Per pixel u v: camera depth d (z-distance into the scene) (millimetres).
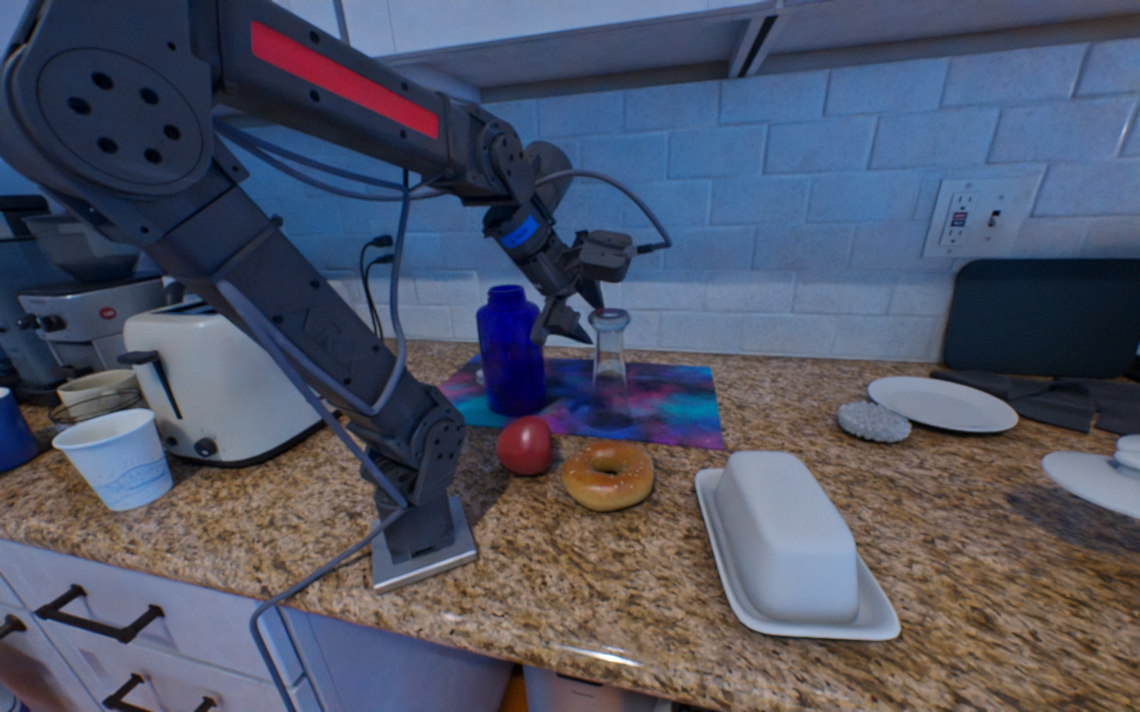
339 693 546
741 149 706
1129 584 342
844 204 700
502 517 443
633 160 752
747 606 332
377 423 321
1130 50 559
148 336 491
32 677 728
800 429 573
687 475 494
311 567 394
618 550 397
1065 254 656
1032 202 643
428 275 938
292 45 233
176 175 189
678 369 766
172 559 416
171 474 541
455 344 957
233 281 227
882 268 722
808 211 717
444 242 899
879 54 626
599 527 424
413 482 376
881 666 293
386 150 305
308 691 505
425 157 318
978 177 645
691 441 552
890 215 691
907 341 755
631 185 768
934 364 746
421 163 330
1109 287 645
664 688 299
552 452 500
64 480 539
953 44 603
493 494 478
